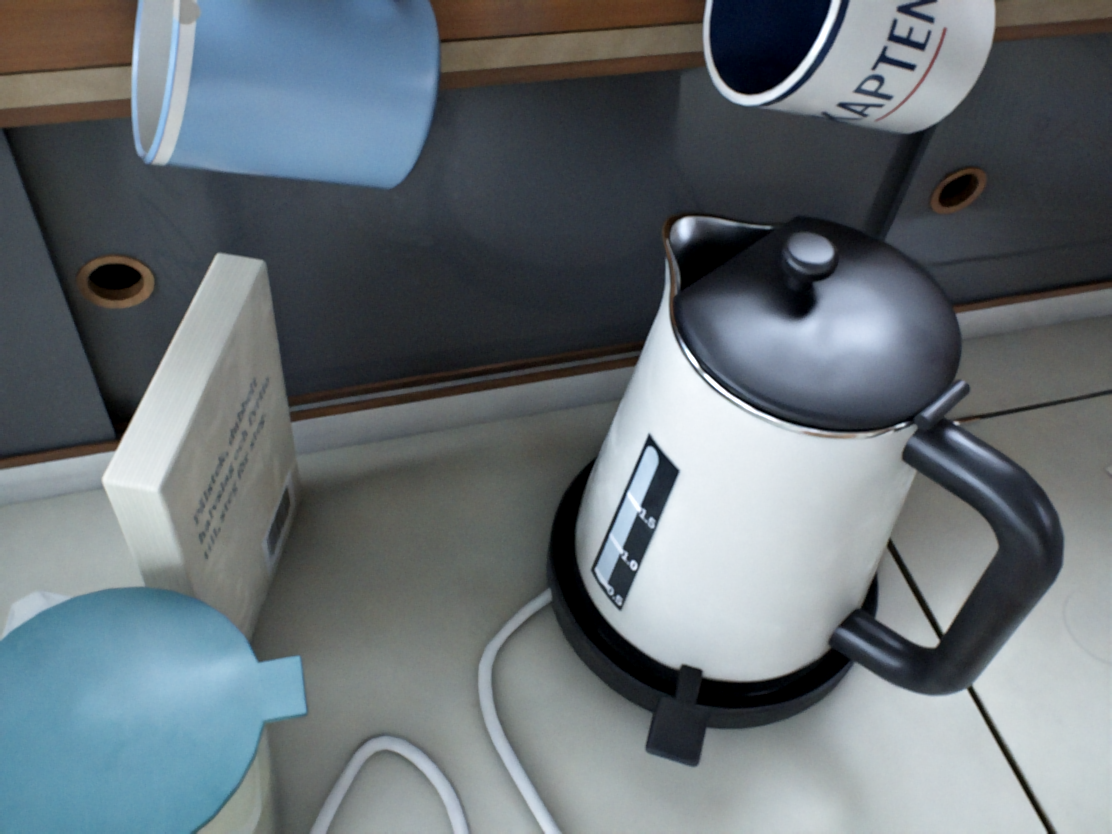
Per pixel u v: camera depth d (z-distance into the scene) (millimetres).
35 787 362
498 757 526
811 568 464
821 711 560
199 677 392
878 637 513
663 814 517
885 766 545
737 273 437
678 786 527
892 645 509
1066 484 674
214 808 364
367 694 539
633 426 473
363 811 503
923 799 536
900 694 571
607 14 454
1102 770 556
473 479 628
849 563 473
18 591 553
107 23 393
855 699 566
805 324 418
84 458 574
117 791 364
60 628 398
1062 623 609
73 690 384
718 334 414
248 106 343
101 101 417
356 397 618
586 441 654
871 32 398
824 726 555
